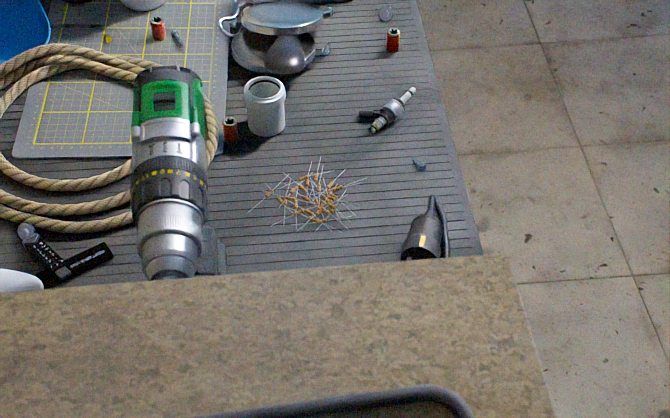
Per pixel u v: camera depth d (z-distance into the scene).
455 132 2.300
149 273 0.632
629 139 2.291
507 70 2.460
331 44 1.124
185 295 0.541
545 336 1.900
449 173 0.983
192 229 0.650
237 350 0.516
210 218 0.934
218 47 1.110
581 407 1.794
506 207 2.135
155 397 0.496
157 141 0.687
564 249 2.054
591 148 2.268
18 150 0.988
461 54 2.502
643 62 2.487
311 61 1.101
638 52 2.514
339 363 0.512
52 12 1.146
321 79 1.080
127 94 1.051
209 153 0.976
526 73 2.453
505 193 2.164
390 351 0.517
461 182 0.974
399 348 0.519
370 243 0.916
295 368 0.509
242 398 0.496
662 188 2.182
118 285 0.545
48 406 0.492
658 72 2.460
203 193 0.677
